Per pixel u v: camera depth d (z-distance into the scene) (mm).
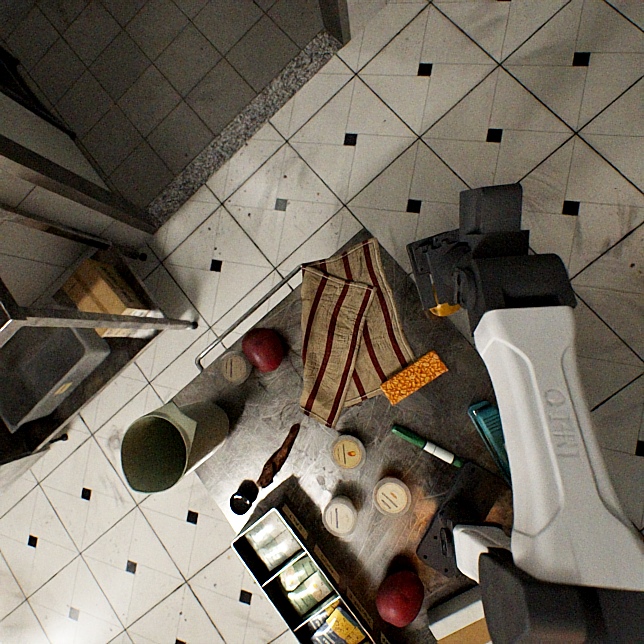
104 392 1794
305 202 1615
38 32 1982
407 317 627
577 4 1413
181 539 1672
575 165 1390
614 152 1364
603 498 205
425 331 620
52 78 1948
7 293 853
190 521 1666
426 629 599
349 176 1577
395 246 1522
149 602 1693
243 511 658
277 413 670
